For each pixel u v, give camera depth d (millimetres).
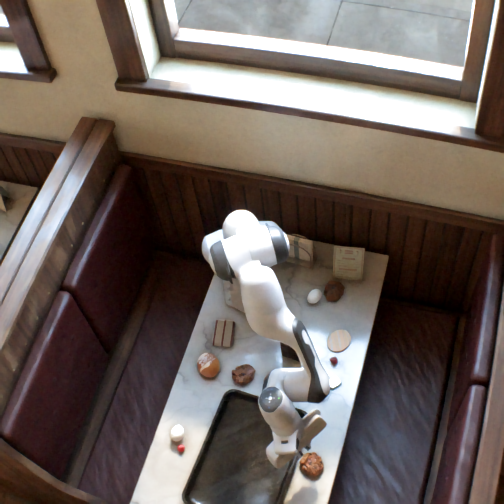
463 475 1829
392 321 2753
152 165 2575
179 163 2526
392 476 2419
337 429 2259
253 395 2322
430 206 2321
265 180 2453
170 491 2197
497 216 2264
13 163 2886
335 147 2238
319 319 2484
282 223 2673
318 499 2139
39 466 2267
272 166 2413
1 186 2807
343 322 2468
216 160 2477
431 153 2123
